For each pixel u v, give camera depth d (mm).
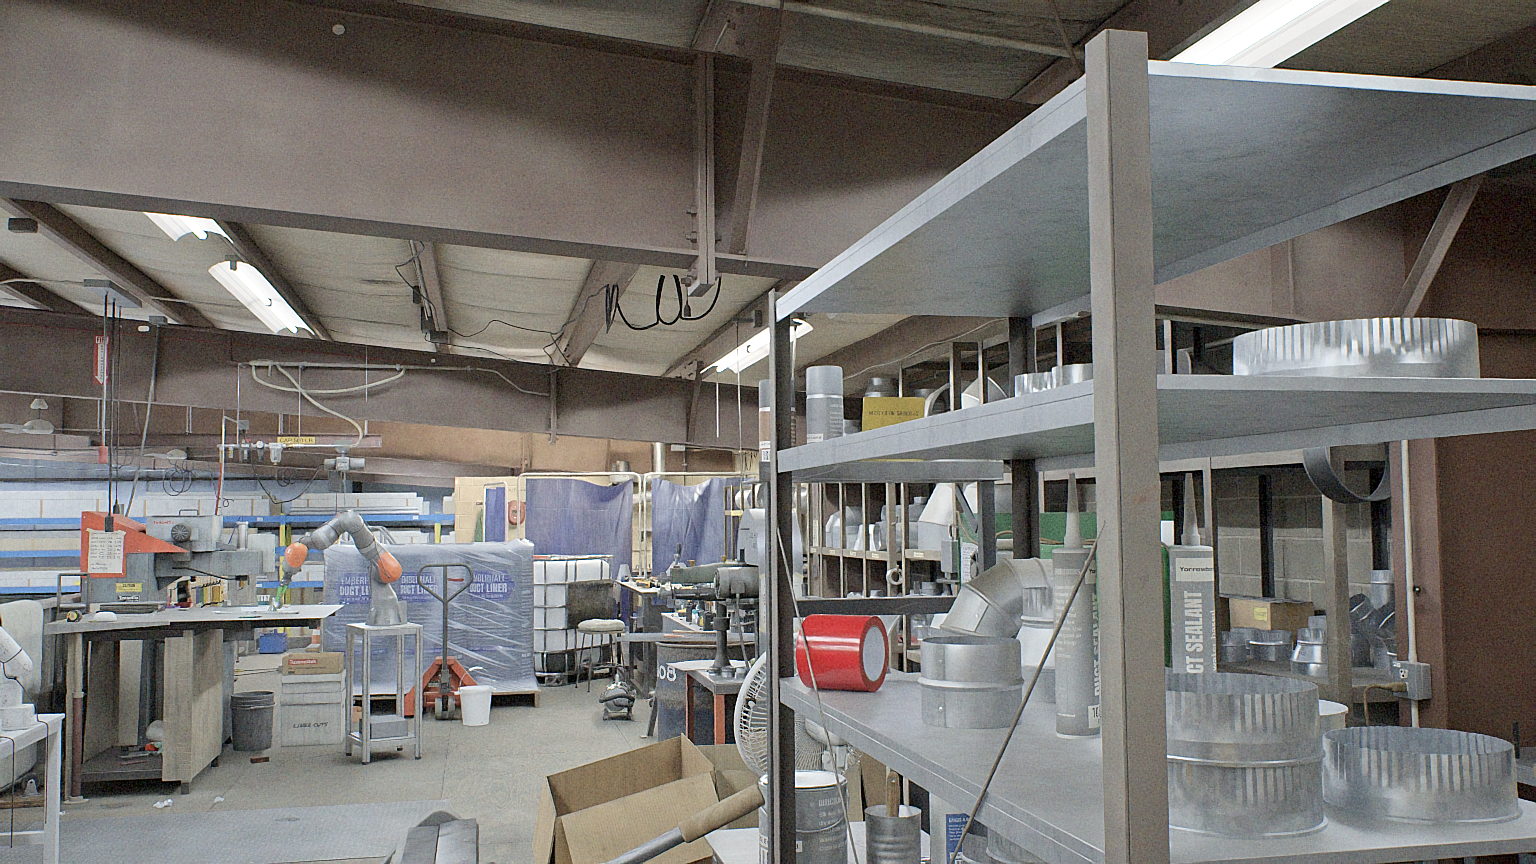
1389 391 1038
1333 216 1435
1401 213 4067
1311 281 3986
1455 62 3673
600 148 3554
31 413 16632
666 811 3791
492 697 11668
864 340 9367
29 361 9945
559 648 12429
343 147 3413
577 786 4386
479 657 10992
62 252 8092
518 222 3496
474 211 3474
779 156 3658
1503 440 4094
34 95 3265
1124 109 1000
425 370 10551
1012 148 1184
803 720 3986
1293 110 1103
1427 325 1107
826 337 8746
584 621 12211
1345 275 4012
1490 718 4025
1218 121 1132
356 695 10720
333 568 10811
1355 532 5369
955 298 2044
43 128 3264
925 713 1635
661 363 10973
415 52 3466
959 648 1600
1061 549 1535
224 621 7632
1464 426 1244
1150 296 995
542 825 4108
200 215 3394
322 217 3328
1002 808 1202
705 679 6333
